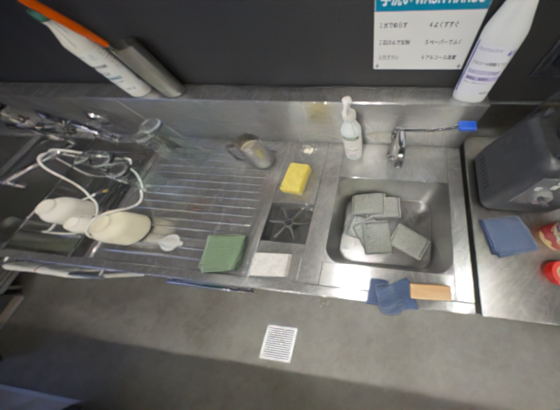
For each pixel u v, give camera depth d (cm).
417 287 38.3
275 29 35.7
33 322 122.1
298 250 45.4
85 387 106.6
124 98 49.2
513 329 105.4
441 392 96.7
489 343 103.5
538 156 32.0
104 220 44.1
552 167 30.6
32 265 58.2
